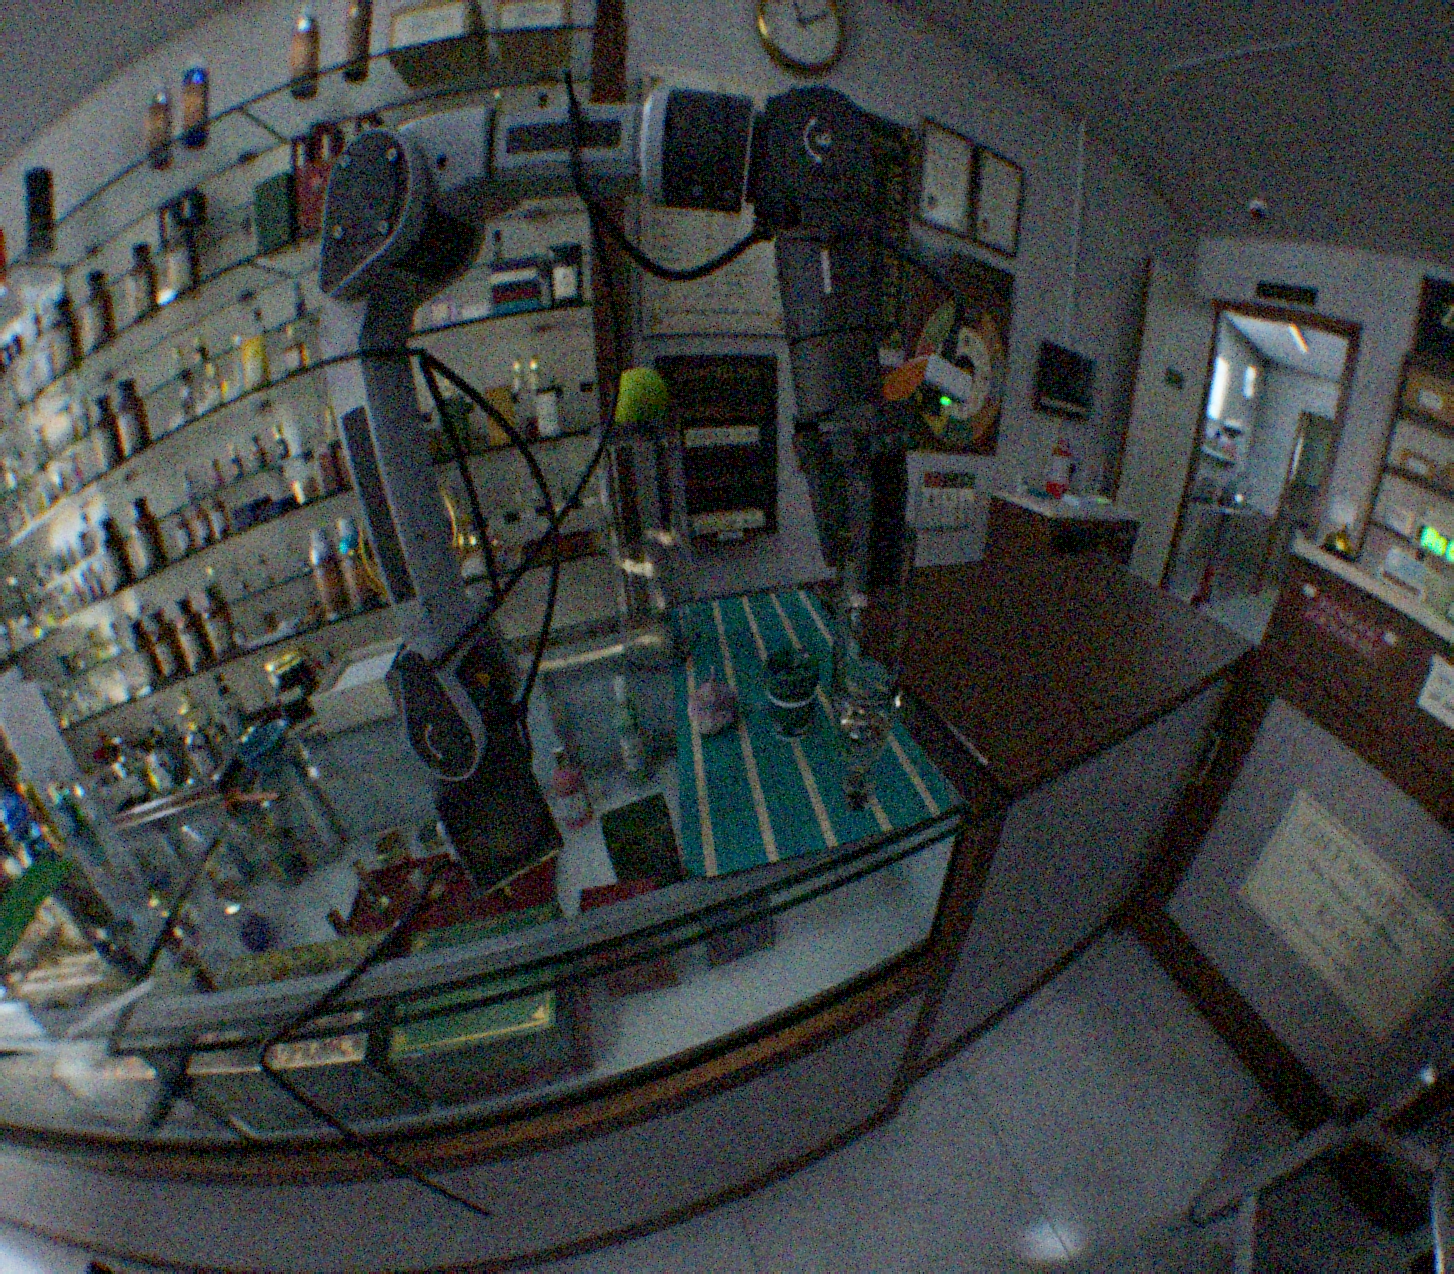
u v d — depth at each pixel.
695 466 1.474
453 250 0.175
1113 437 2.351
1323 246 1.281
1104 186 1.583
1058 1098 0.885
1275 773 0.780
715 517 1.499
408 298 0.175
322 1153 0.237
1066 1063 0.949
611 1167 0.446
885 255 1.401
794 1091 0.544
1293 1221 0.399
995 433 1.959
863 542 0.255
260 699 0.958
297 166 0.431
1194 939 1.007
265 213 0.396
